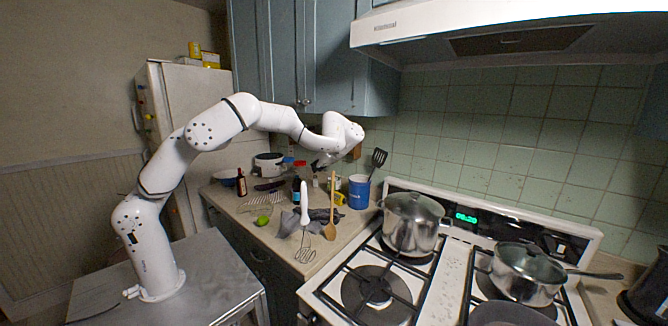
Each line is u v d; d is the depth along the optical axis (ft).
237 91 4.024
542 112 1.990
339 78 2.391
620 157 1.668
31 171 3.397
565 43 1.494
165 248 1.716
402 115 2.989
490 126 2.323
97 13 3.695
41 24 3.086
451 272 2.130
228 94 4.102
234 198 3.547
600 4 0.812
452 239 2.619
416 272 2.028
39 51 3.162
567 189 1.982
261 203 3.354
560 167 1.986
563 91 1.845
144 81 3.362
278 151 5.334
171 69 3.240
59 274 3.941
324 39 2.399
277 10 2.804
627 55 1.474
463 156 2.585
